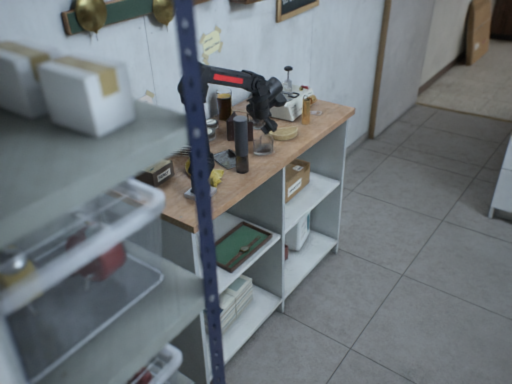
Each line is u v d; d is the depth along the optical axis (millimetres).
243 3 2225
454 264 2829
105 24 1758
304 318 2508
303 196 2543
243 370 2266
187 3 686
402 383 2207
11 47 795
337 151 2583
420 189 3465
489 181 3531
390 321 2489
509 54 5635
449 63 5261
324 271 2790
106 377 806
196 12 2123
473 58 5400
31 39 1598
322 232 2900
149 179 1859
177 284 972
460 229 3089
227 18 2290
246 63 2500
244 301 2405
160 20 1930
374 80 3866
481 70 5283
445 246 2958
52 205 611
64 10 1656
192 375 2161
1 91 801
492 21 5984
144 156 708
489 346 2371
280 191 2160
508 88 4868
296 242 2738
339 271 2788
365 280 2727
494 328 2457
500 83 4976
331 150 2602
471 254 2898
